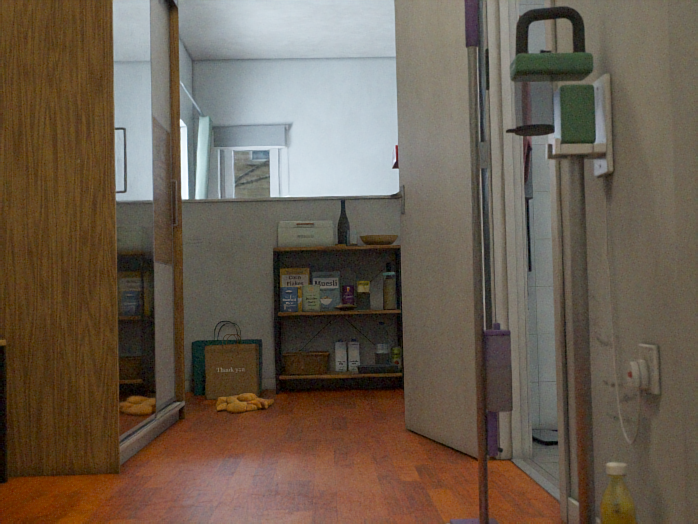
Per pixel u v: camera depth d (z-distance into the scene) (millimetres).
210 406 5166
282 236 5880
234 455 3465
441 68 3525
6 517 2518
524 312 3243
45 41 3190
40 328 3153
